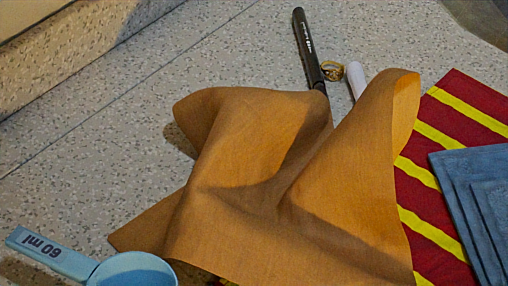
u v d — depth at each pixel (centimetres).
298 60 97.8
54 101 91.9
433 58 99.0
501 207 82.2
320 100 88.2
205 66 96.5
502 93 95.6
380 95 81.0
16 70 89.2
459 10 104.7
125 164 86.5
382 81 82.1
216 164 77.7
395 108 83.6
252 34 100.5
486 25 103.0
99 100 92.3
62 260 73.3
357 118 81.3
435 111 93.1
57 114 90.7
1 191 83.5
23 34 90.2
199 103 84.9
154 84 94.3
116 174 85.6
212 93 83.7
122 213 82.5
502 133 91.3
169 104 92.4
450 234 82.2
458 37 101.6
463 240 80.7
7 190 83.6
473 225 81.2
